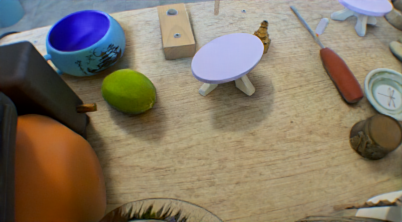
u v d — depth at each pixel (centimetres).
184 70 36.1
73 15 33.4
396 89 34.7
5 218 10.7
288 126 32.4
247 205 27.5
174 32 35.5
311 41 39.7
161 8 38.0
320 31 38.0
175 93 34.3
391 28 42.8
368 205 21.0
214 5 40.0
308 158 30.3
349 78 32.8
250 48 31.3
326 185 28.7
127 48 37.9
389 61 38.5
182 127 32.0
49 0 175.6
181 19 36.8
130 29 39.9
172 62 36.8
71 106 25.1
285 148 30.9
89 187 18.2
